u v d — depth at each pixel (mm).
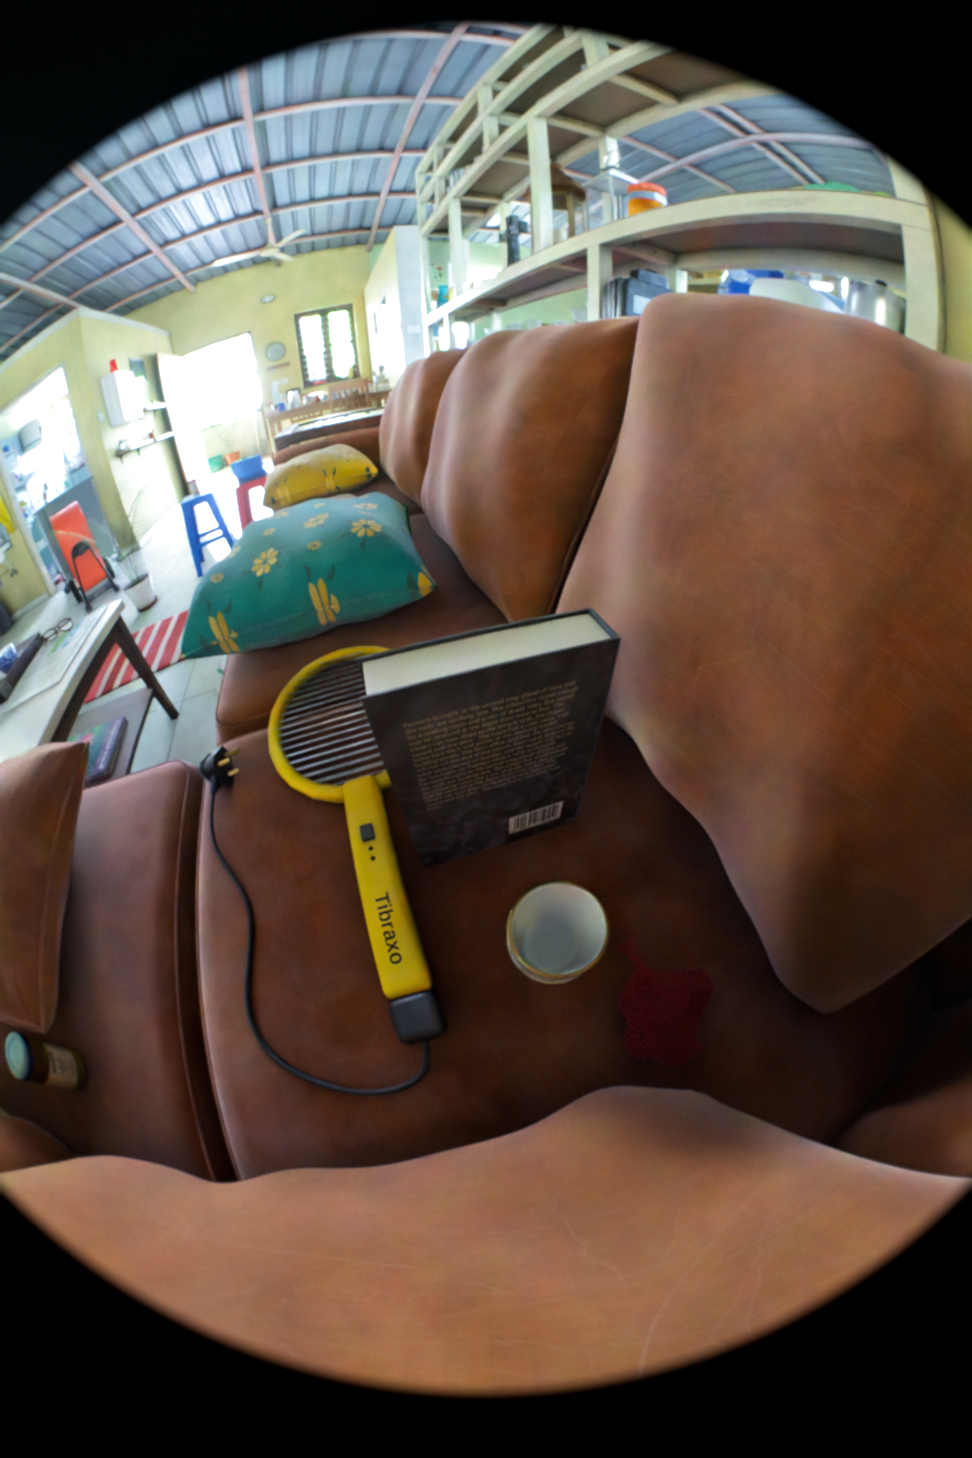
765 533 185
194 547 1810
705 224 291
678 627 256
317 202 1622
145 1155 112
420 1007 234
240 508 1712
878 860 146
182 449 3404
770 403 163
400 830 372
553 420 410
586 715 264
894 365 84
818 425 136
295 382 4018
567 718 260
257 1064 213
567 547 499
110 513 2338
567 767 301
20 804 236
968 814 101
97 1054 170
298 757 443
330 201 1662
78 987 213
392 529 554
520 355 444
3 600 2064
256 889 328
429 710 217
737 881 256
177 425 3190
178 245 1380
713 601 228
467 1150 134
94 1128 105
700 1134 92
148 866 334
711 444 209
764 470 177
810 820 180
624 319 323
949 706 107
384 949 265
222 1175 135
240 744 463
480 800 293
